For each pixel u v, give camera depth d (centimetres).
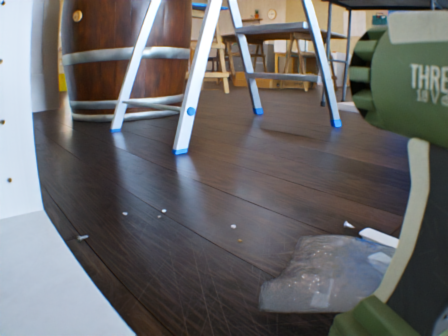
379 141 109.7
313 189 63.6
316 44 120.2
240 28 140.8
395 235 44.4
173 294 32.7
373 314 15.6
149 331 27.0
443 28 10.7
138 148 94.7
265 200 58.2
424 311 13.3
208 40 89.1
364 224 48.4
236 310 30.5
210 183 66.5
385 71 13.9
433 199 13.1
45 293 16.2
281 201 57.8
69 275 18.3
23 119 24.9
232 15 141.9
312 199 58.6
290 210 54.0
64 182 65.0
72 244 41.0
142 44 117.5
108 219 49.3
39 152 90.0
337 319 17.4
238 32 142.5
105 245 41.6
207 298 32.3
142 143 101.0
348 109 196.2
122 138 108.5
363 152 93.4
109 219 49.3
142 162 80.5
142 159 83.2
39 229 23.7
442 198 12.6
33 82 186.3
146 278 35.1
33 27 177.7
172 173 72.4
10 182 25.0
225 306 31.1
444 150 12.5
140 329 27.1
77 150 92.3
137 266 37.4
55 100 199.7
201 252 41.2
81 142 102.9
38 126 137.9
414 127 13.5
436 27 11.0
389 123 15.3
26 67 24.0
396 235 44.3
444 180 12.5
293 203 56.9
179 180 68.0
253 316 29.6
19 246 20.7
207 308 30.7
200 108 189.5
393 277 15.6
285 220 50.4
